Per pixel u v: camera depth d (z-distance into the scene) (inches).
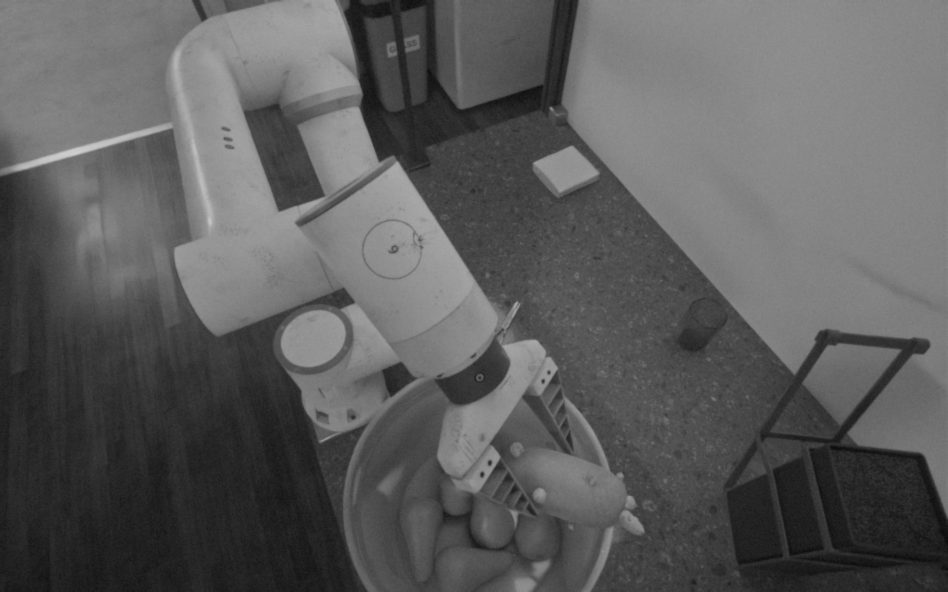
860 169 27.17
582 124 50.21
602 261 42.80
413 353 13.36
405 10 87.03
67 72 112.10
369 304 12.89
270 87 25.33
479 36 90.41
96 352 74.16
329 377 28.62
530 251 43.42
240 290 14.93
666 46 36.41
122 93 107.86
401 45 39.02
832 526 22.26
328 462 33.77
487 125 101.51
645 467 33.48
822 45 26.57
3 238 86.11
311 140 26.92
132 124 102.27
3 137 100.31
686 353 38.04
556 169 47.53
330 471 33.45
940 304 26.04
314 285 15.87
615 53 41.74
